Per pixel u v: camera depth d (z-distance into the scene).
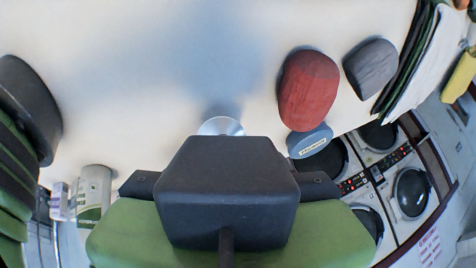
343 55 0.193
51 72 0.091
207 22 0.127
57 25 0.065
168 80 0.161
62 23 0.067
